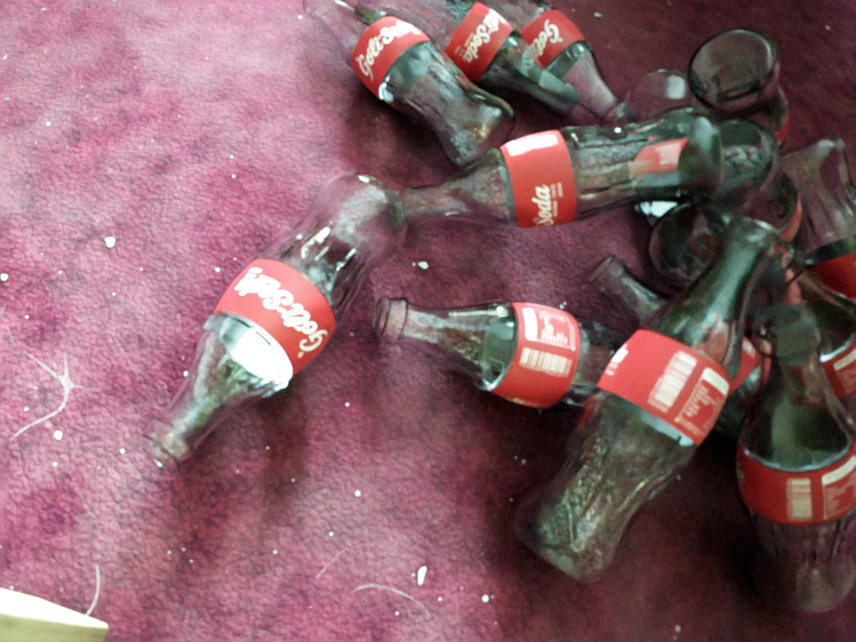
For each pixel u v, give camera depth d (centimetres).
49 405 28.2
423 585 25.1
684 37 43.9
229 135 35.3
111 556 25.6
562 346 24.5
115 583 25.1
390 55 33.0
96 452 27.4
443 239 32.7
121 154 34.5
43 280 30.9
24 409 28.1
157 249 31.8
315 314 25.1
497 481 27.1
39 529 26.0
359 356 29.6
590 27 43.1
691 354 19.4
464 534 26.1
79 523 26.1
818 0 50.7
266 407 28.4
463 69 36.8
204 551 25.7
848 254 27.7
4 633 14.3
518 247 32.7
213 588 25.1
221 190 33.5
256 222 32.6
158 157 34.4
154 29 39.5
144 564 25.5
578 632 24.1
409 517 26.4
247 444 27.7
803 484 18.6
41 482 26.8
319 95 37.1
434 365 29.5
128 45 38.7
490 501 26.7
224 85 37.2
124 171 33.9
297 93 37.1
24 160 34.2
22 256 31.5
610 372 22.2
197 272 31.3
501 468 27.3
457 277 31.6
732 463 27.5
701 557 25.4
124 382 28.8
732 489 26.8
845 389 22.6
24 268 31.2
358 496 26.8
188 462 27.3
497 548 25.8
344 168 34.5
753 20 46.8
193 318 30.2
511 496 26.8
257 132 35.5
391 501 26.7
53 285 30.8
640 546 25.7
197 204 33.0
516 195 27.2
